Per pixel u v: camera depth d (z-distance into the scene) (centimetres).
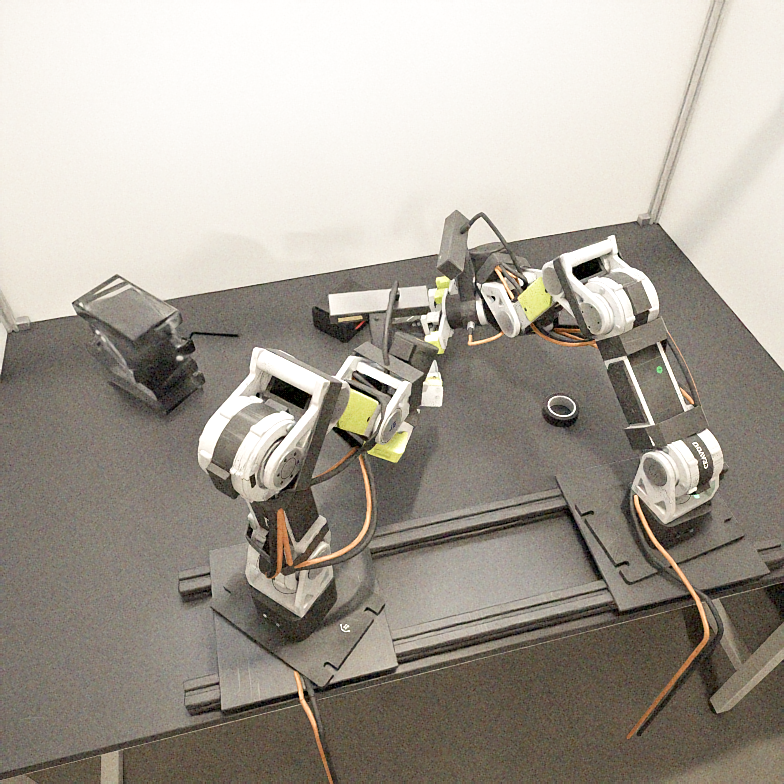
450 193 129.1
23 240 116.0
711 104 121.4
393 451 82.5
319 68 107.0
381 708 154.2
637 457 101.2
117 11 95.1
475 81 114.4
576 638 163.6
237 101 107.7
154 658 87.0
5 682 85.5
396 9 103.4
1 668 86.6
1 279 120.3
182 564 95.4
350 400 68.2
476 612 86.9
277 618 81.3
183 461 106.8
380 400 76.2
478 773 145.3
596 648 161.9
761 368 117.0
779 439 107.3
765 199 113.0
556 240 141.0
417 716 152.9
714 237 127.4
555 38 112.3
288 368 62.3
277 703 83.3
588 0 109.1
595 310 82.3
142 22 96.7
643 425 84.4
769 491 101.2
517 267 102.9
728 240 123.8
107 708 83.2
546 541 96.6
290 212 124.1
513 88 116.9
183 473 105.3
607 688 156.0
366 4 101.9
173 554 96.4
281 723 152.5
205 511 100.9
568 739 149.3
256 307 129.5
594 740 149.1
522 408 112.3
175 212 118.8
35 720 82.5
